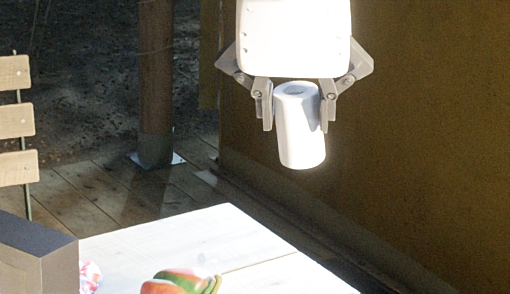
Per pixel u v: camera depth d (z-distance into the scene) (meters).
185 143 3.876
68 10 5.311
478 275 2.775
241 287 1.469
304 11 0.939
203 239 1.589
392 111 2.933
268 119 1.039
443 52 2.729
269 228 3.307
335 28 0.955
